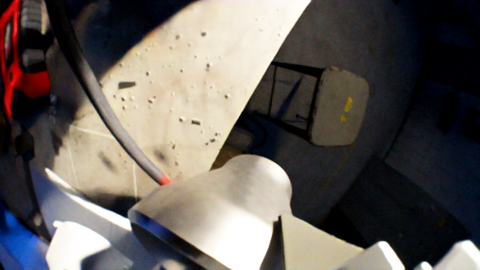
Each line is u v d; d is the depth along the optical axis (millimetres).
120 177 155
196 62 130
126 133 112
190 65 130
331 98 527
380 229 1242
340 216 1811
